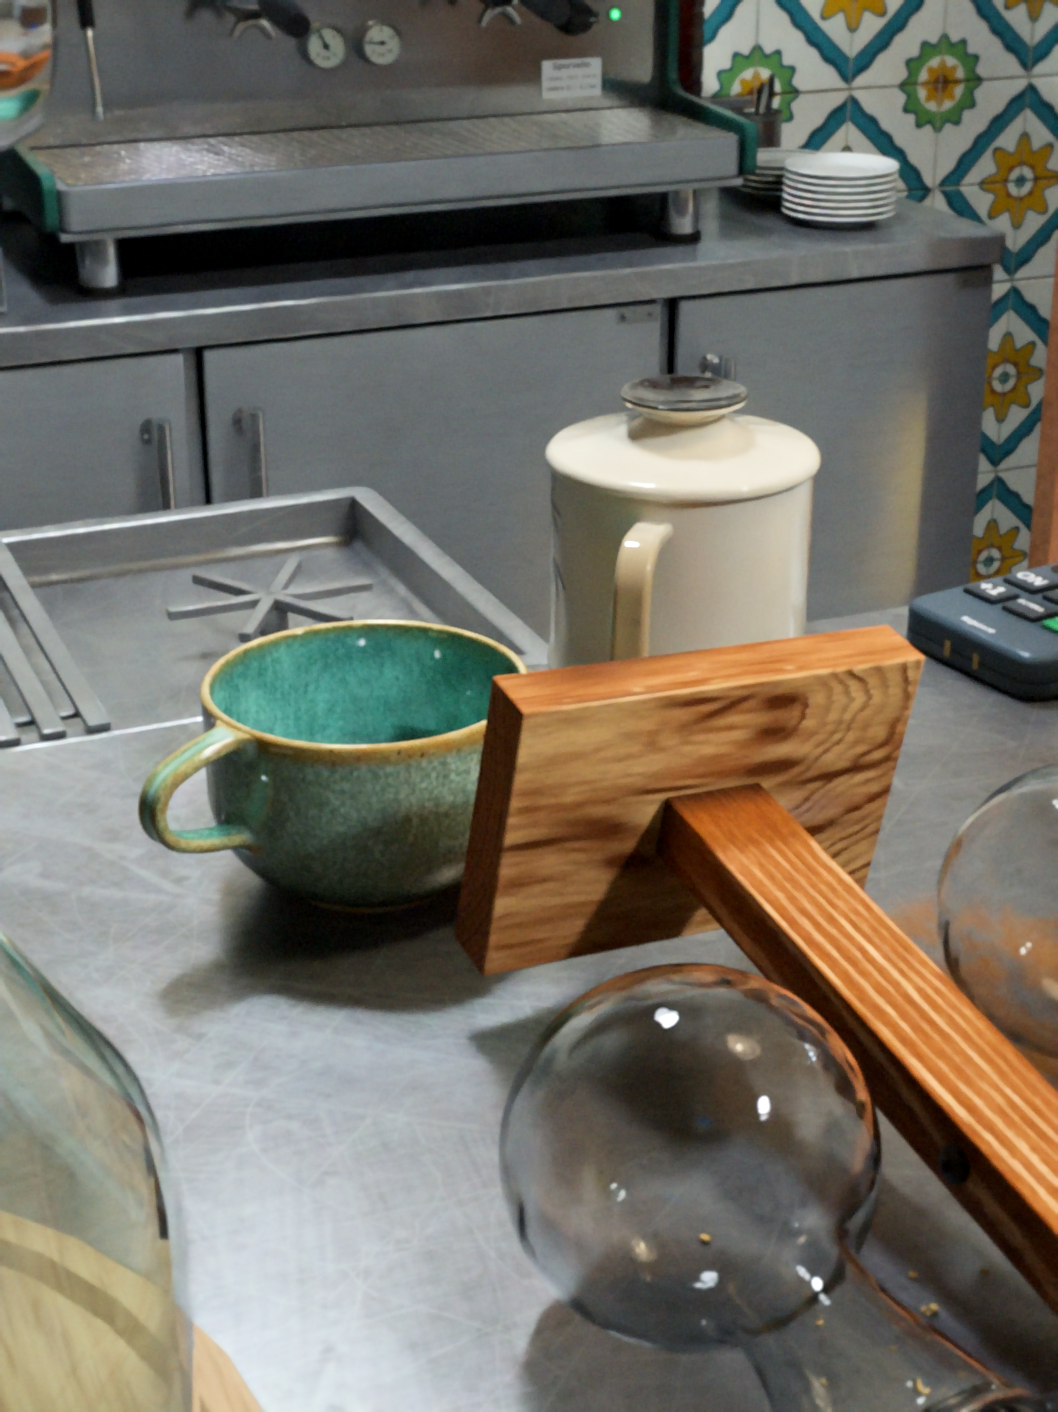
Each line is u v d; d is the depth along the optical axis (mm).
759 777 613
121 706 894
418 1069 601
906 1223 538
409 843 647
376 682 729
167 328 2088
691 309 2295
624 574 691
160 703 896
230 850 676
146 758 783
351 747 633
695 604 726
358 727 735
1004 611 860
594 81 2435
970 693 832
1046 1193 484
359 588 962
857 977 542
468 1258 527
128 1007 630
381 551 1039
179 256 2306
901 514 2491
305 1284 518
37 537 1015
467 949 611
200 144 2254
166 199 2095
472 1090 592
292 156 2187
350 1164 561
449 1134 573
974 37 2984
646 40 2443
